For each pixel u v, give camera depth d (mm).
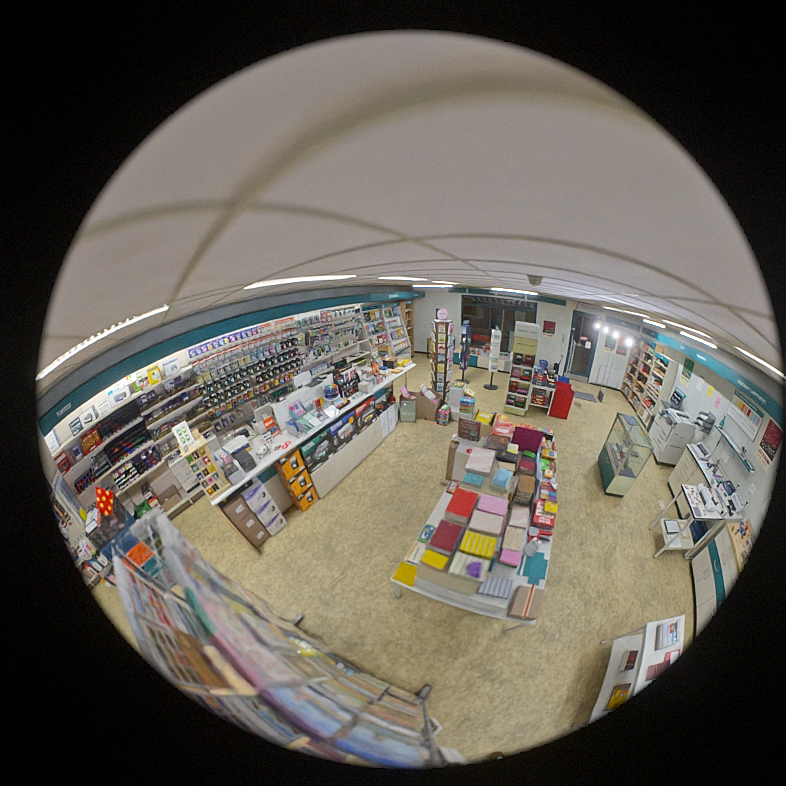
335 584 1719
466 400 4313
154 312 730
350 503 2750
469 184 244
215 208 168
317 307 3969
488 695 579
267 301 3401
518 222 391
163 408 1872
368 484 3071
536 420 4419
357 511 2637
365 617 1416
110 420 1074
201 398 2425
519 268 1208
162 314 949
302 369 4496
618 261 429
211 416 2654
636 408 4374
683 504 1442
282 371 3827
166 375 1844
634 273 472
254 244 432
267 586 1525
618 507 2136
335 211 351
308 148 120
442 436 4081
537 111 52
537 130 80
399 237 642
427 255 1035
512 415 4642
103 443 903
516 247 658
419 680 817
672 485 1908
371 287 5920
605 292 1342
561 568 1655
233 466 1673
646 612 641
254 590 1430
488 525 1292
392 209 376
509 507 1694
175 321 1972
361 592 1667
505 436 2126
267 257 624
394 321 7095
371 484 3073
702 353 1584
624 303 1716
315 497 2724
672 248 161
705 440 1542
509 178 200
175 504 1947
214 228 238
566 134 68
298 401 2600
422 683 786
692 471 1469
